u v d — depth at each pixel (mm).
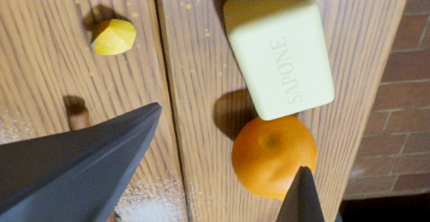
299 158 304
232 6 256
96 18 271
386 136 1733
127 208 429
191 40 289
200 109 337
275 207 451
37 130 341
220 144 370
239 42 245
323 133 370
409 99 1586
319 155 392
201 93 325
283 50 251
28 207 67
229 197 431
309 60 258
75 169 77
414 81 1523
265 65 258
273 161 303
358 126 367
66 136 83
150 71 306
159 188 411
